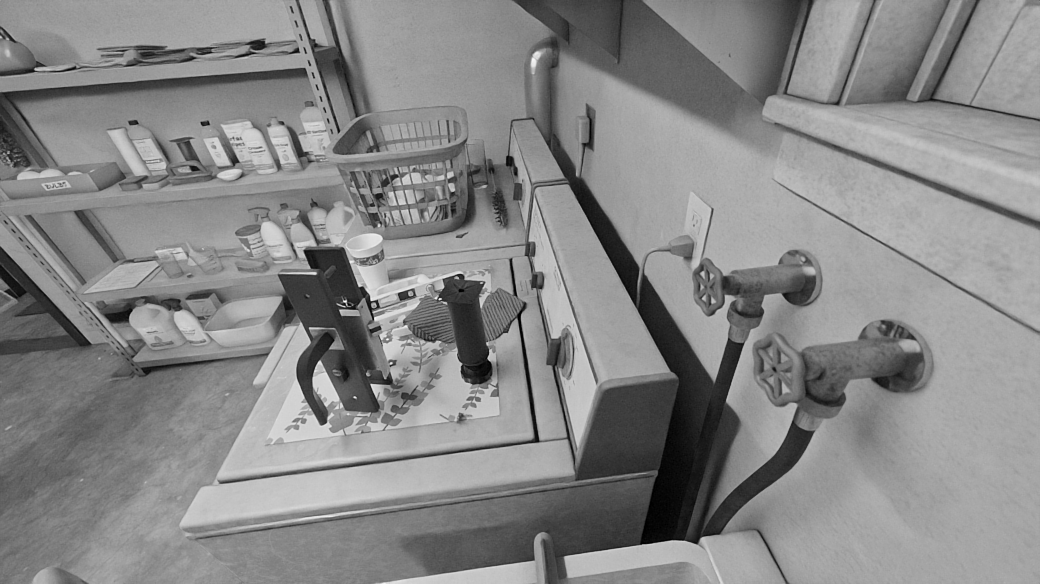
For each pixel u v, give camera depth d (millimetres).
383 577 698
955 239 269
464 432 635
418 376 736
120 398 2023
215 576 1339
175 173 1813
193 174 1658
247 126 1617
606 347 534
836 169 356
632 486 610
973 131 276
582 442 542
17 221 1749
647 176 822
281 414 684
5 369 2257
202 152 1864
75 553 1427
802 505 467
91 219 1970
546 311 829
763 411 522
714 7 377
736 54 402
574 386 606
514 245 1133
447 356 774
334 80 1755
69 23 1554
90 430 1869
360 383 631
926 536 324
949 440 299
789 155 410
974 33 315
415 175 1228
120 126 1769
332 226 1868
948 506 305
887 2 313
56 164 1818
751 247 508
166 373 2150
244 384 2049
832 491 419
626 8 833
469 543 660
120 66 1379
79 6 1529
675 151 686
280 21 1619
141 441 1801
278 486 582
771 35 396
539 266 922
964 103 327
